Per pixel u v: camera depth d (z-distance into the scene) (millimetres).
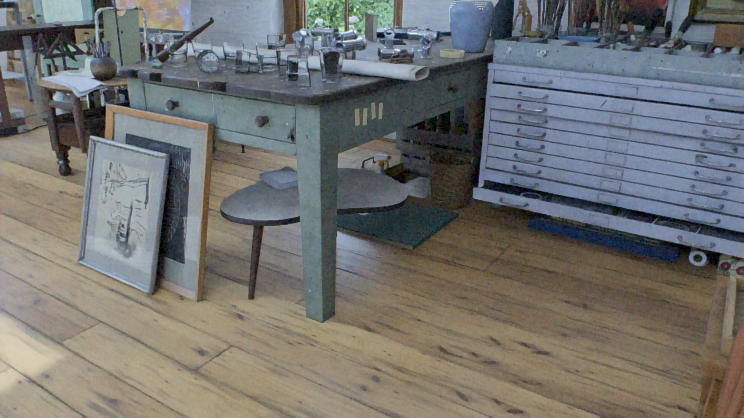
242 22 4525
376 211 2100
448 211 2851
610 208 2555
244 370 1712
